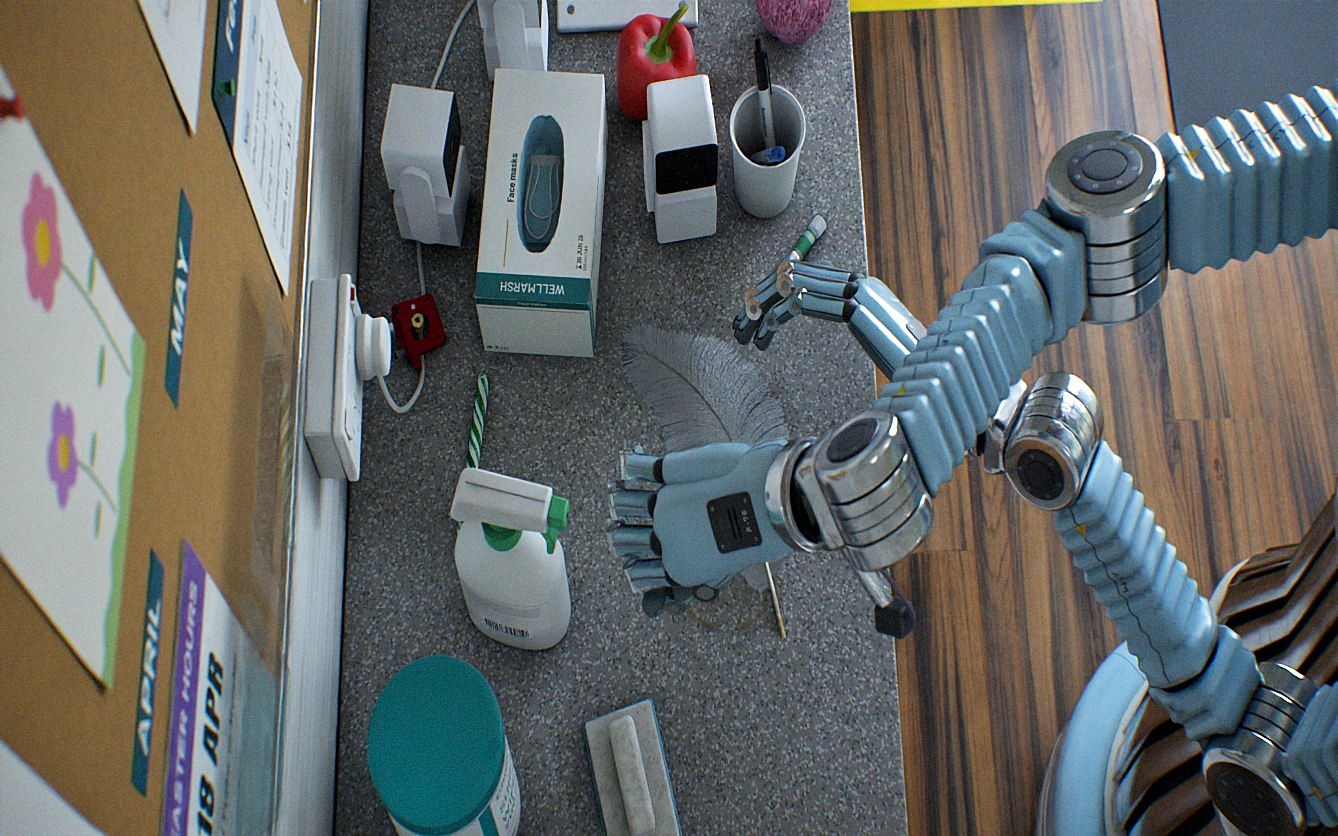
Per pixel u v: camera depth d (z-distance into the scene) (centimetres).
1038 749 240.5
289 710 131.4
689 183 157.9
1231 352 261.0
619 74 165.4
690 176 157.0
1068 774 216.3
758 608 152.8
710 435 157.9
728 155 168.6
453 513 136.3
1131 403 258.2
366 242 165.6
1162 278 133.7
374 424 159.1
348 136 162.4
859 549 119.5
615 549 138.3
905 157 272.9
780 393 159.9
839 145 168.8
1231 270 265.7
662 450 158.0
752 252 164.9
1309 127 131.5
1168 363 260.4
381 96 171.2
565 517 133.4
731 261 164.6
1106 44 279.8
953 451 122.5
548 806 147.0
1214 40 279.3
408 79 171.8
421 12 174.5
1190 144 133.7
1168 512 252.3
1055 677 244.0
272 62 124.1
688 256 164.8
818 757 148.2
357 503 156.5
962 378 123.4
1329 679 158.9
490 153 158.9
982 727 241.7
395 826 136.8
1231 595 180.5
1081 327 262.6
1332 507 158.6
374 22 174.1
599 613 152.8
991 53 279.4
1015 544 250.8
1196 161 132.3
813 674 150.7
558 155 161.6
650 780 146.3
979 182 271.3
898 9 282.4
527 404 159.7
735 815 146.6
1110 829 210.6
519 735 149.1
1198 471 254.5
